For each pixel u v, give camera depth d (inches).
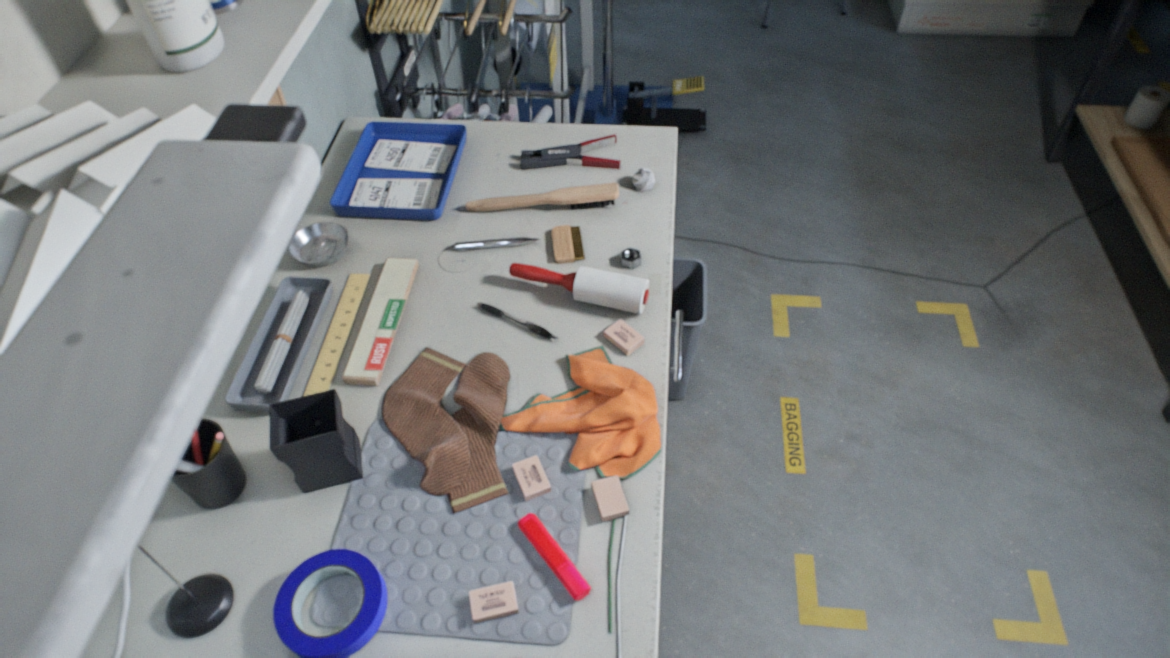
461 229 51.03
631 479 38.68
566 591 34.98
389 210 51.05
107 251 16.79
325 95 57.00
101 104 30.61
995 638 68.28
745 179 109.97
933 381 86.36
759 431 82.83
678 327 49.62
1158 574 71.53
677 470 80.08
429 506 37.93
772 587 71.84
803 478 79.04
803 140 115.40
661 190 52.97
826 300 94.65
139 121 28.22
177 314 15.53
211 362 15.19
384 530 37.18
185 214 17.51
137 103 30.57
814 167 111.23
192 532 37.54
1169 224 86.39
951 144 113.71
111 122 29.31
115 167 24.23
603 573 35.58
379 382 43.00
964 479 78.42
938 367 87.59
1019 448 80.53
